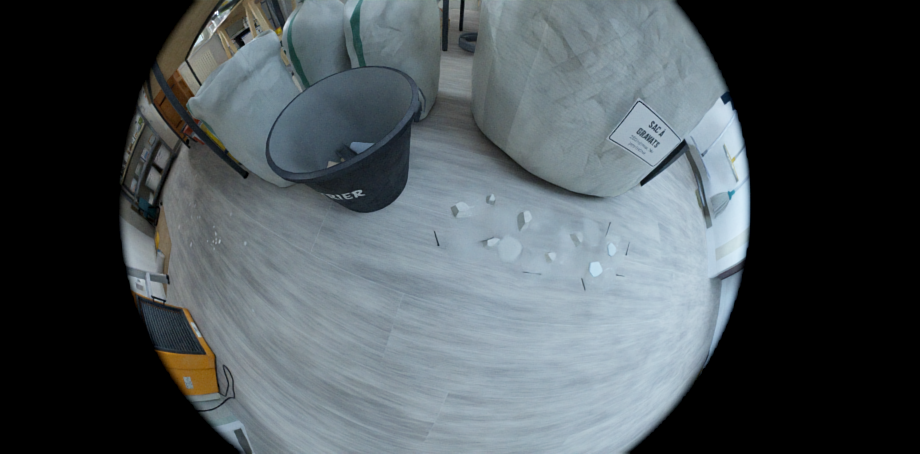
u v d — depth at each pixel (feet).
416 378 0.962
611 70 0.468
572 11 0.368
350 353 1.021
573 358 0.935
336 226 1.412
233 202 1.511
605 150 0.855
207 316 0.887
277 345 0.967
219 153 1.155
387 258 1.317
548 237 1.362
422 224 1.420
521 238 1.366
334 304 1.168
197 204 1.510
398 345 1.067
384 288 1.231
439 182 1.562
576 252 1.300
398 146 0.942
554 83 0.712
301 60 1.215
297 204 1.492
